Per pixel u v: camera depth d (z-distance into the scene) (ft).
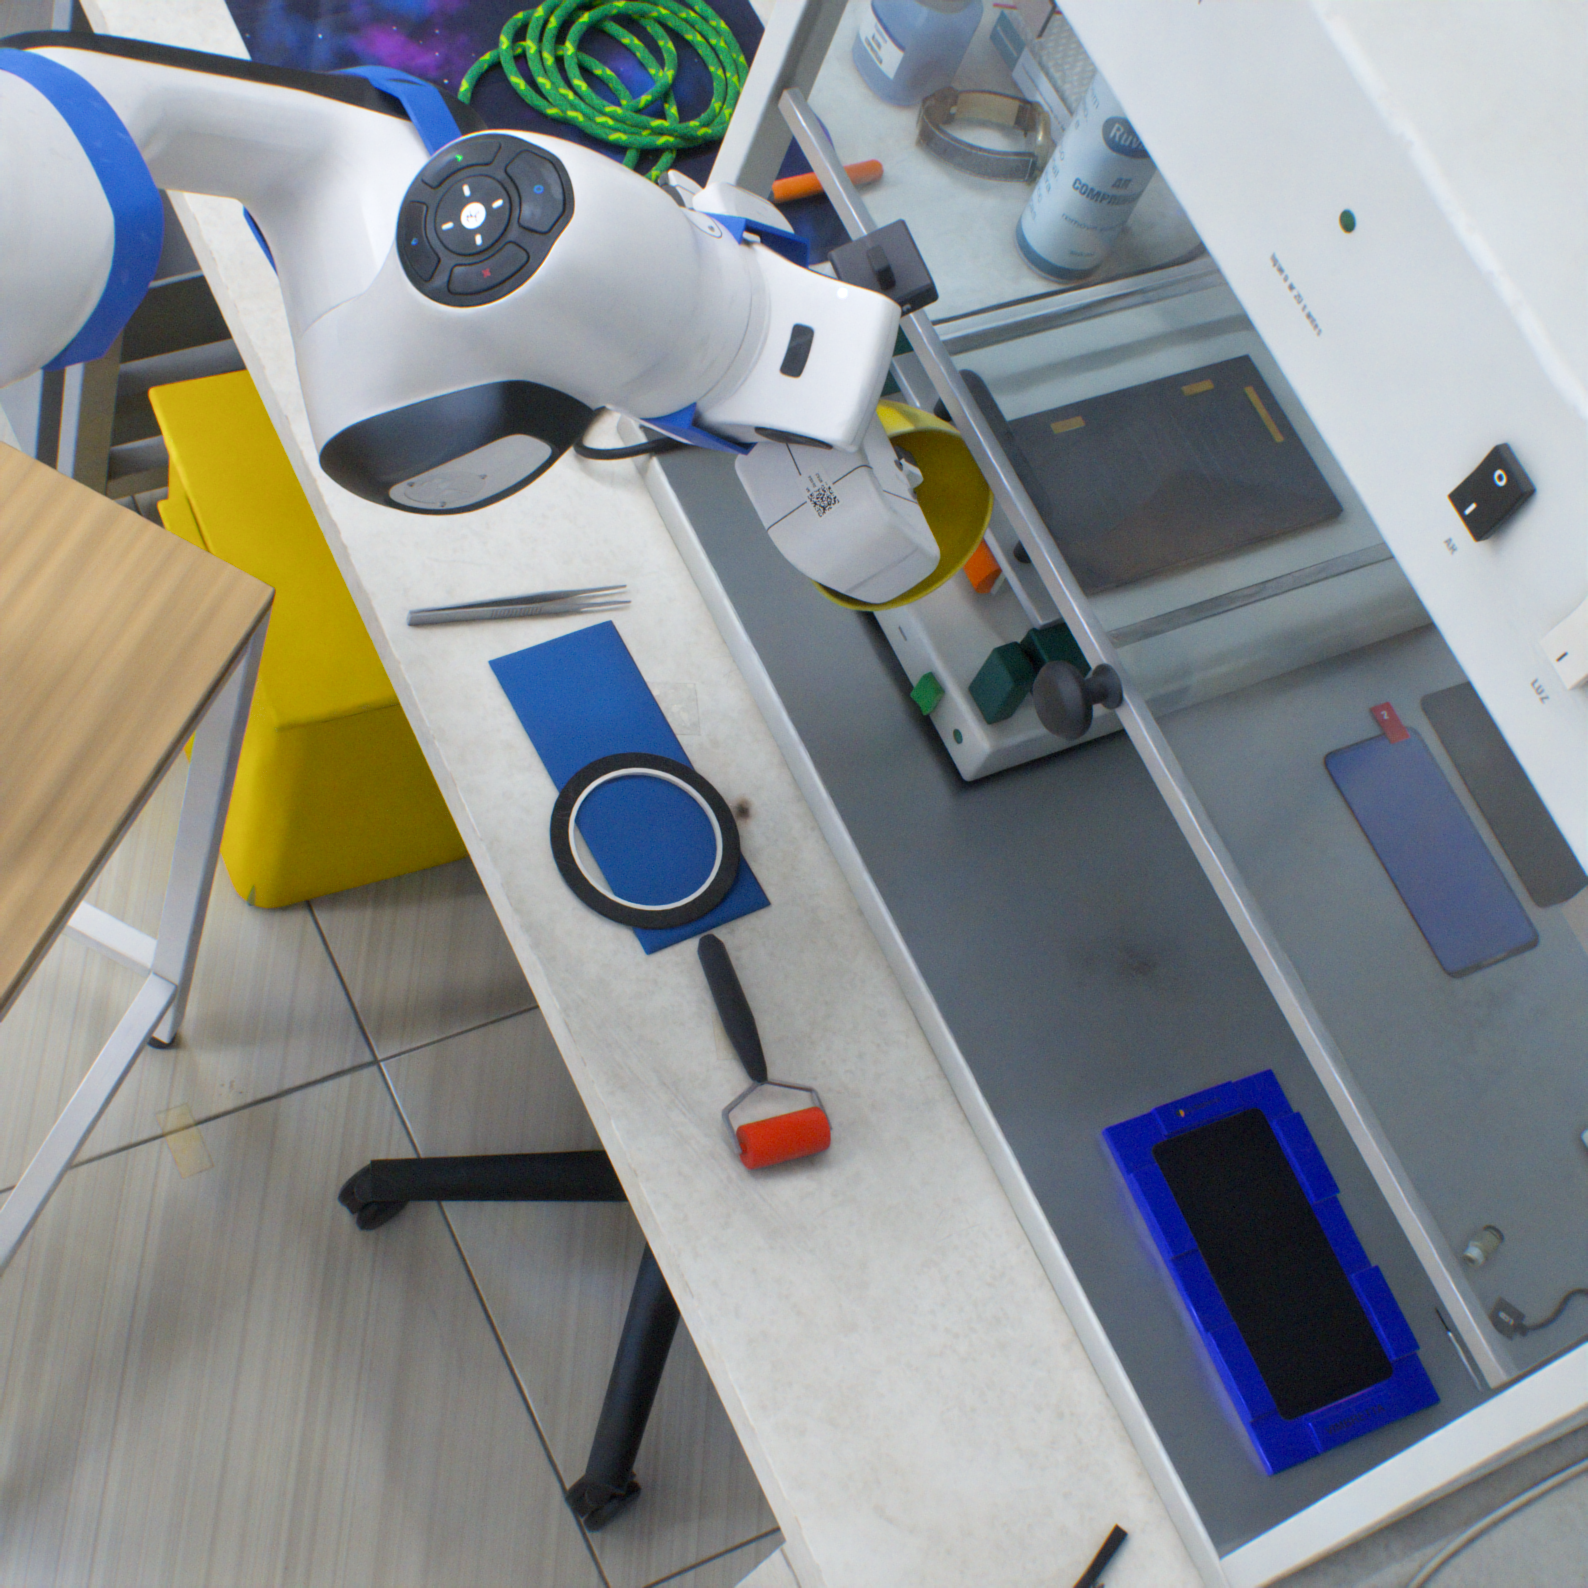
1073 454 5.083
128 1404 6.714
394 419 3.627
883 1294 4.510
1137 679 4.922
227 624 5.311
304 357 3.723
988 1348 4.515
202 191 3.690
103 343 3.356
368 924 7.463
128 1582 6.525
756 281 3.760
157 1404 6.733
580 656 4.901
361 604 4.896
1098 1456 4.480
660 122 5.425
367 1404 6.870
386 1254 7.058
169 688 5.216
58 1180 6.502
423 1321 7.004
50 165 3.123
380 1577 6.686
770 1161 4.515
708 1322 4.409
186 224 5.176
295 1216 7.040
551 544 5.001
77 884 4.990
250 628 5.325
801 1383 4.404
